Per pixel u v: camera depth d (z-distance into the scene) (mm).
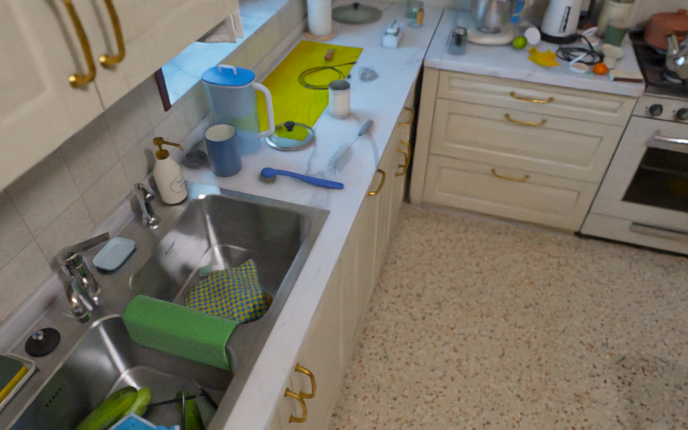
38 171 1025
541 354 2019
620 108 1973
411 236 2537
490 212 2508
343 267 1408
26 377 952
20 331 1037
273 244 1438
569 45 2154
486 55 2074
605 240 2484
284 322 1067
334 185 1398
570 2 2060
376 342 2067
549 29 2152
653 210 2210
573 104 2022
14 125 584
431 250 2463
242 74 1399
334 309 1409
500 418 1818
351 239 1439
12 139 585
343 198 1377
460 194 2500
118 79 736
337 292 1402
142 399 1084
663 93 1894
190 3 876
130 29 749
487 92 2106
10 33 562
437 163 2414
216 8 956
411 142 2591
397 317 2161
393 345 2055
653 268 2367
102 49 694
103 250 1207
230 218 1428
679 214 2183
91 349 1066
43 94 622
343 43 2165
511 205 2449
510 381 1930
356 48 2123
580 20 2252
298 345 1024
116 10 711
